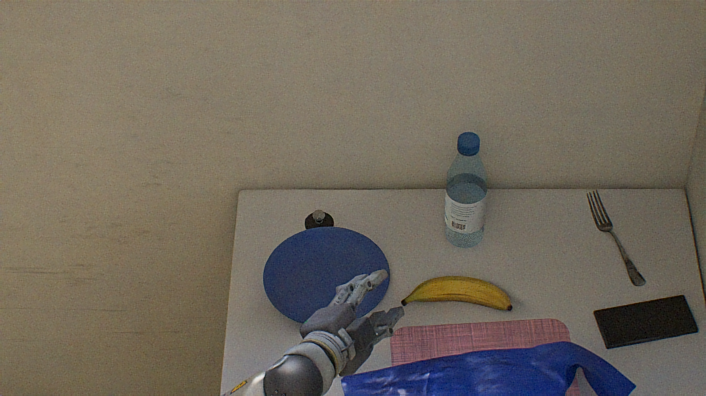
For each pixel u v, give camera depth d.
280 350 2.252
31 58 2.295
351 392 2.192
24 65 2.306
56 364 2.894
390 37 2.249
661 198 2.437
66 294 2.729
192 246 2.620
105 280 2.696
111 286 2.709
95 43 2.270
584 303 2.296
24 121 2.398
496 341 2.251
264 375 1.845
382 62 2.287
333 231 2.385
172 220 2.570
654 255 2.356
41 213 2.564
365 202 2.449
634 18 2.208
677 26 2.218
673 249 2.363
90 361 2.883
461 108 2.356
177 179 2.493
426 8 2.205
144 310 2.759
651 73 2.290
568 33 2.234
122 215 2.563
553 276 2.333
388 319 2.007
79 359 2.879
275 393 1.820
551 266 2.347
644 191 2.448
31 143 2.436
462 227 2.335
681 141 2.399
